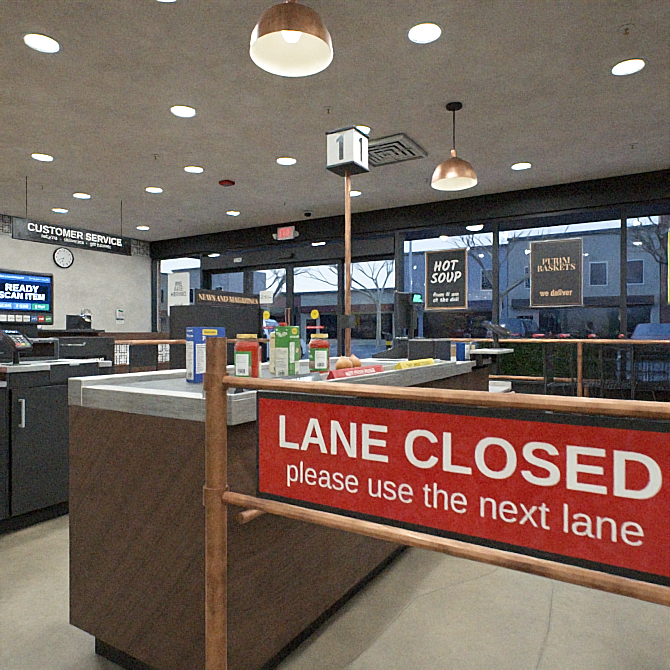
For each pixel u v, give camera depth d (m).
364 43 3.048
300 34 2.092
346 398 0.978
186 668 1.341
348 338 3.071
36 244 7.872
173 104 3.862
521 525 0.810
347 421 0.977
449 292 6.709
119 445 1.485
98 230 8.609
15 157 5.030
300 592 1.570
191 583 1.331
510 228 7.704
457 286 6.652
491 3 2.677
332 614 1.847
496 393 0.829
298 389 1.028
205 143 4.656
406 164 5.234
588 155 4.966
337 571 1.760
